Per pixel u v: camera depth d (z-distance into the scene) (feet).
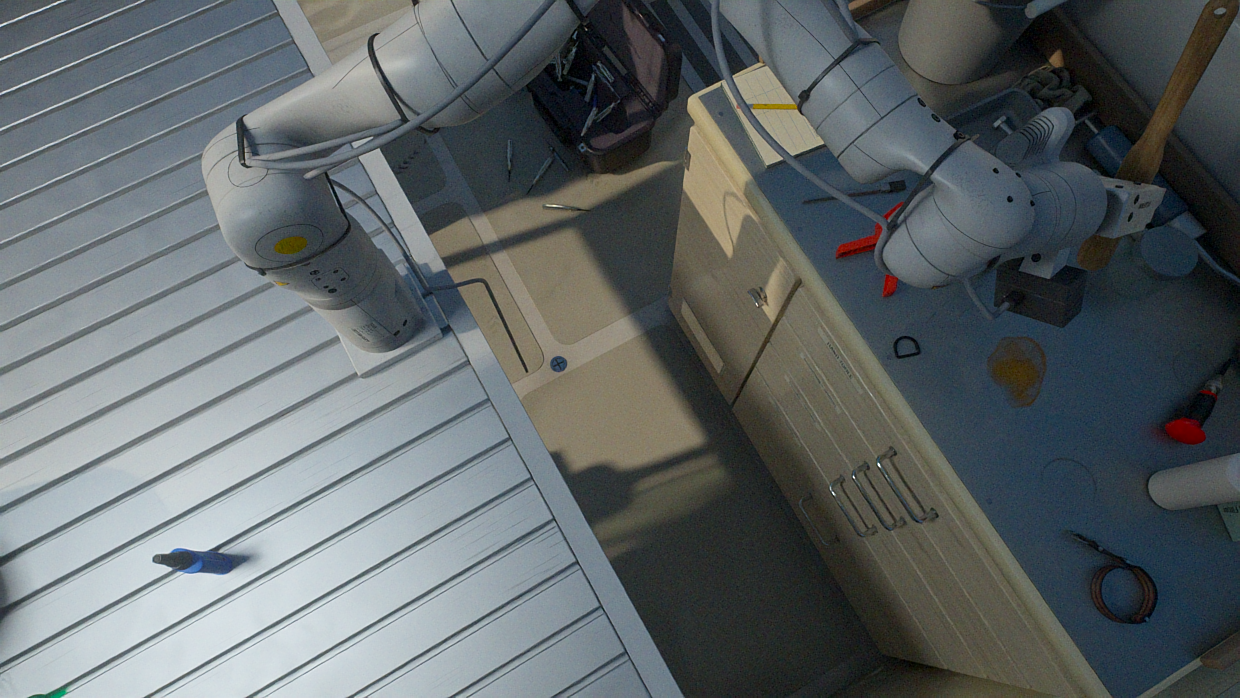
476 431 2.897
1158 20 3.119
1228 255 3.240
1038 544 2.927
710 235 4.253
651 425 5.957
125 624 2.698
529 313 6.254
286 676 2.678
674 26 7.083
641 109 6.329
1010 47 3.616
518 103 6.861
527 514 2.802
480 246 6.435
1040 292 2.214
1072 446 3.040
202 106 3.343
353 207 3.190
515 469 2.852
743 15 1.922
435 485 2.876
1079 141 3.459
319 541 2.778
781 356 4.146
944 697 4.059
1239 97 2.980
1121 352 3.157
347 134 2.096
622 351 6.143
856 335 3.201
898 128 1.718
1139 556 2.911
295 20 3.491
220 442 2.892
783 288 3.646
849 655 5.441
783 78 1.854
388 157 6.701
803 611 5.533
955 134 1.724
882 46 3.624
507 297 6.292
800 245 3.316
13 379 2.973
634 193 6.577
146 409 2.933
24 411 2.934
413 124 1.658
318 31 6.506
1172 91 2.182
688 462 5.867
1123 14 3.240
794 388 4.201
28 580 2.746
